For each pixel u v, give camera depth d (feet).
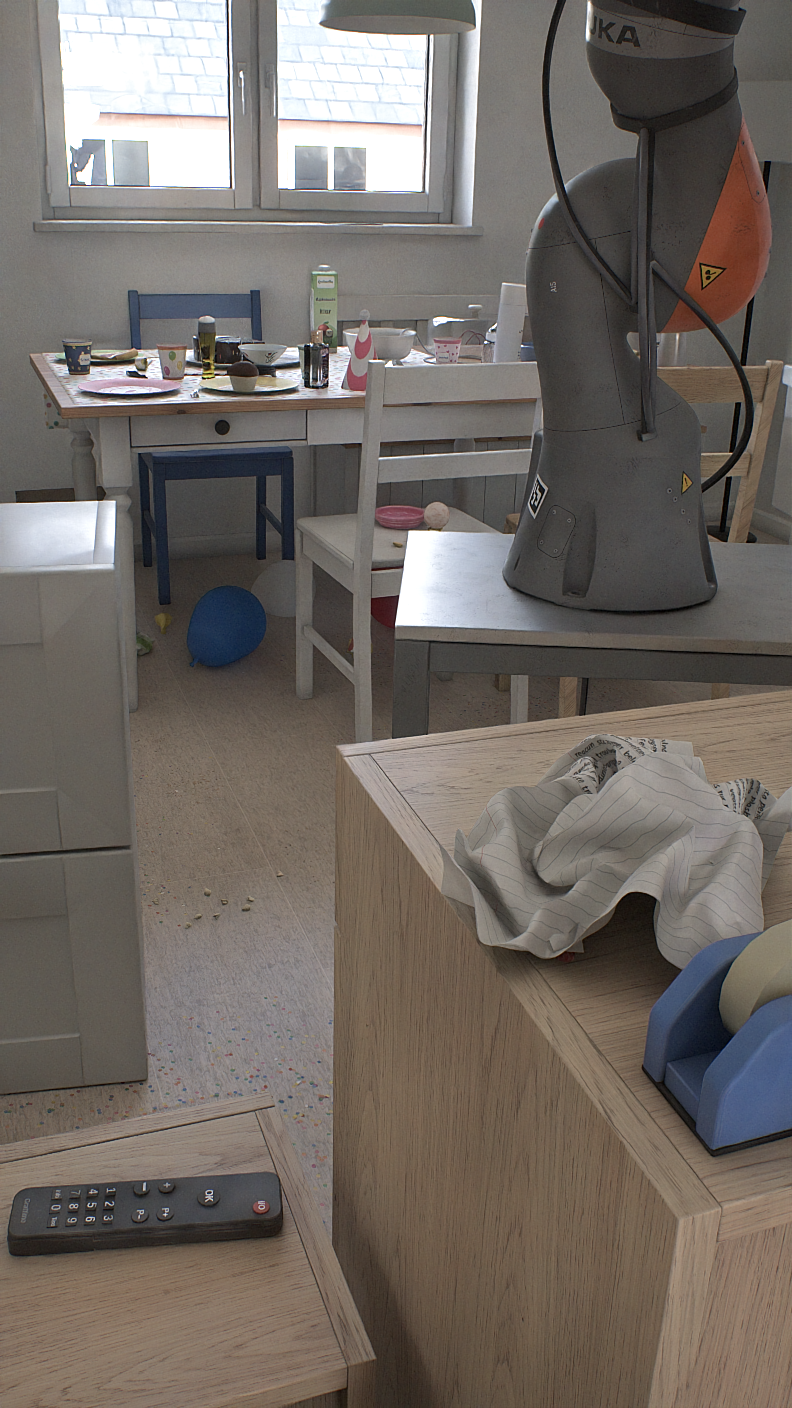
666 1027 1.594
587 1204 1.653
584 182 4.003
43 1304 2.455
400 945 2.318
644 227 3.521
